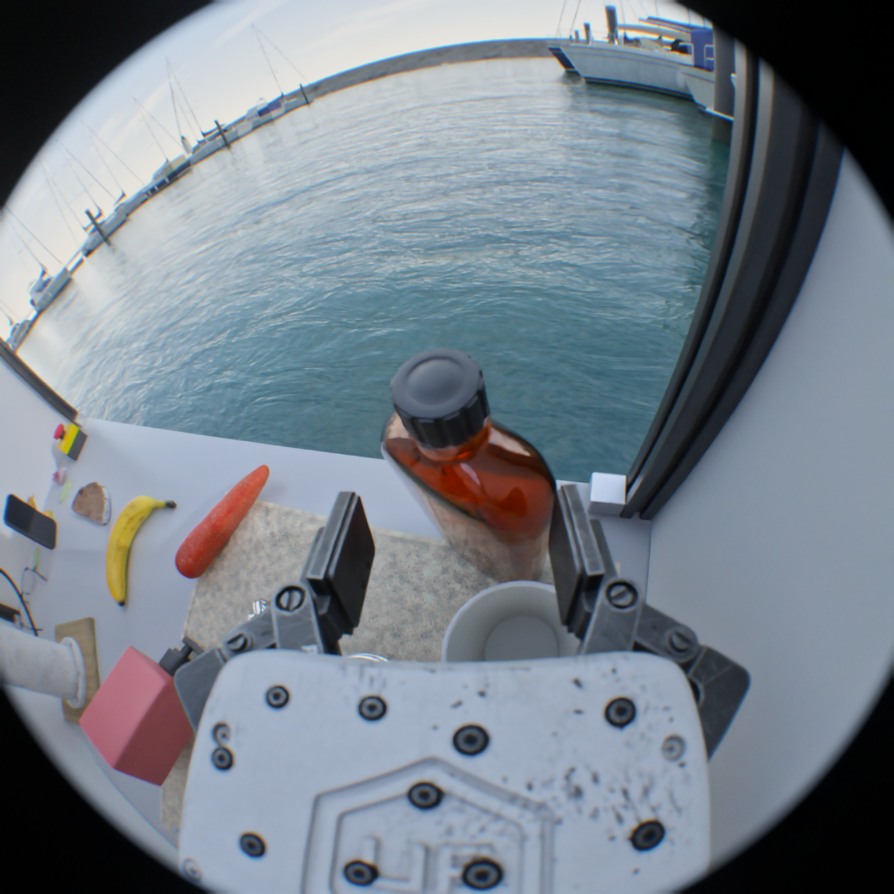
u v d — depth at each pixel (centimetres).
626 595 8.5
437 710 5.3
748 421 13.1
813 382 7.9
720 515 15.3
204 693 7.0
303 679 5.9
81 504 45.0
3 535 37.7
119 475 47.1
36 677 19.2
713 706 5.7
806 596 6.9
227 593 32.7
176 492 41.7
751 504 12.2
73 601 36.6
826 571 6.2
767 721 6.2
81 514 43.6
